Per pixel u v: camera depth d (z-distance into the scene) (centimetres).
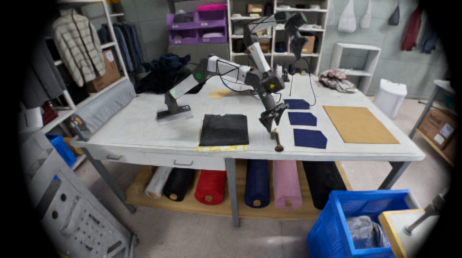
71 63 141.6
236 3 230.8
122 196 118.3
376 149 71.1
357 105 104.5
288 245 109.4
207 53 232.3
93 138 85.7
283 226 120.7
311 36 218.3
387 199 78.8
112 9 240.9
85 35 154.1
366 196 78.2
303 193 123.2
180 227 122.3
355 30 234.1
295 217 108.6
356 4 213.5
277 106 73.7
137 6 225.8
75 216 59.4
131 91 119.2
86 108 84.0
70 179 65.1
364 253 55.5
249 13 210.9
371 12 215.9
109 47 220.6
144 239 114.0
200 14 231.9
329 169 111.1
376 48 225.2
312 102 109.0
